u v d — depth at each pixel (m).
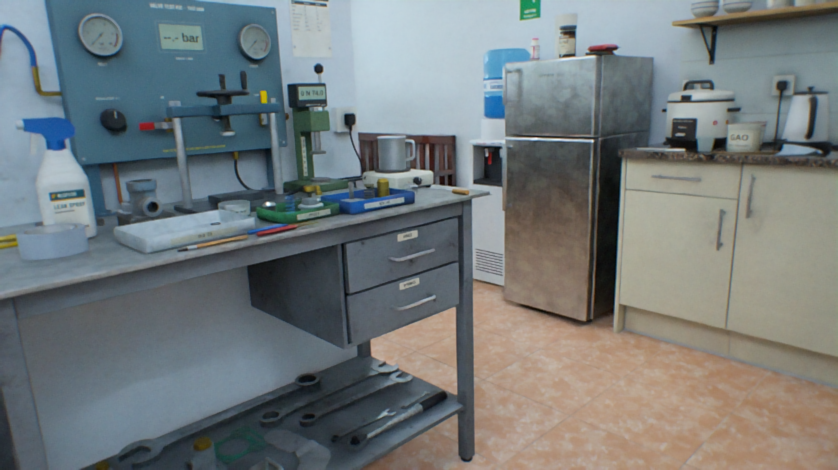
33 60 1.323
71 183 1.159
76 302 0.976
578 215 2.712
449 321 2.970
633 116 2.817
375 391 1.856
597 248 2.766
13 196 1.369
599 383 2.285
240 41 1.593
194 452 1.426
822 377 2.215
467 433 1.788
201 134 1.580
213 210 1.394
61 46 1.326
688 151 2.374
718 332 2.467
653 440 1.901
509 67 2.836
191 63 1.533
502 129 3.270
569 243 2.777
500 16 3.553
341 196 1.488
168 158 1.603
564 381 2.310
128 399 1.626
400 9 4.160
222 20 1.573
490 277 3.498
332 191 1.716
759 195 2.195
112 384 1.590
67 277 0.927
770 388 2.203
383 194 1.510
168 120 1.491
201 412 1.786
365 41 4.499
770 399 2.125
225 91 1.380
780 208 2.152
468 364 1.740
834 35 2.384
